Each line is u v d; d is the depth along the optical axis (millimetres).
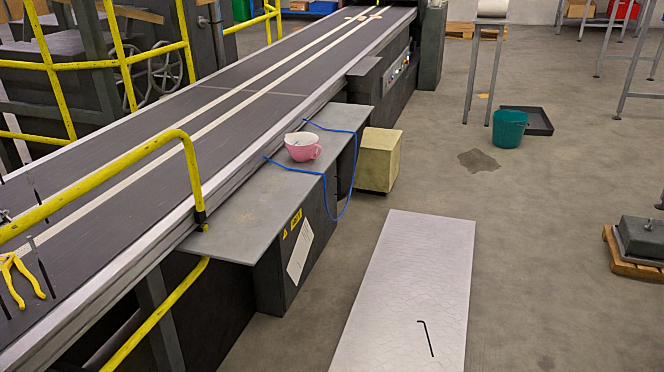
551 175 3532
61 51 3176
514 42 7374
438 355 1943
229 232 1472
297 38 3546
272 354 2117
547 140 4091
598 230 2899
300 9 9346
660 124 4333
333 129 2173
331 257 2722
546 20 8415
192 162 1361
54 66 2796
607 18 7518
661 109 4662
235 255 1368
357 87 2844
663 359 2056
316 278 2563
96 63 2840
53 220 1383
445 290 2281
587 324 2235
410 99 5139
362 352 1964
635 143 3989
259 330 2244
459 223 2787
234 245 1411
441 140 4150
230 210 1587
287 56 3063
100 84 2952
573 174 3537
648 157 3754
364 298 2246
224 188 1608
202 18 5115
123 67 2884
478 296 2413
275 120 2055
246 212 1573
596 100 4944
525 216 3053
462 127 4400
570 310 2315
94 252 1240
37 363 992
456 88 5434
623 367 2022
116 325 2229
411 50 4884
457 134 4258
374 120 3630
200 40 5185
